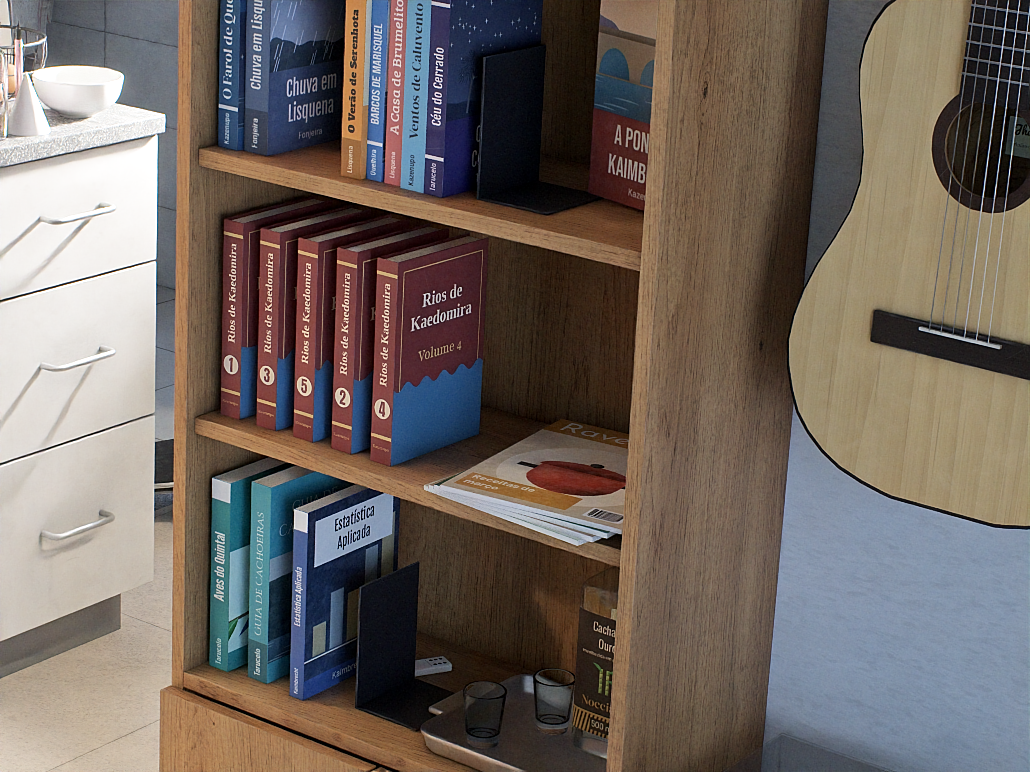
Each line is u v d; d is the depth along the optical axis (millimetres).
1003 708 2552
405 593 2791
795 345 2415
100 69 4098
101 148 4007
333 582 2776
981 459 2321
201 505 2794
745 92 2399
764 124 2441
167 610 4486
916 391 2348
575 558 2811
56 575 4140
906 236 2327
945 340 2314
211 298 2732
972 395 2315
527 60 2529
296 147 2679
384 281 2586
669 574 2486
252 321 2730
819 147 2535
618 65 2490
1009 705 2547
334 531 2757
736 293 2469
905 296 2338
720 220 2414
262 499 2755
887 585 2600
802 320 2406
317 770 2714
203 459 2780
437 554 2928
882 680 2629
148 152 4094
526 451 2642
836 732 2677
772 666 2706
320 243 2629
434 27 2474
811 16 2467
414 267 2592
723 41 2347
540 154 2716
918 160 2307
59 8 6373
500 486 2541
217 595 2820
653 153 2315
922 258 2321
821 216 2551
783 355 2574
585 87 2666
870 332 2366
